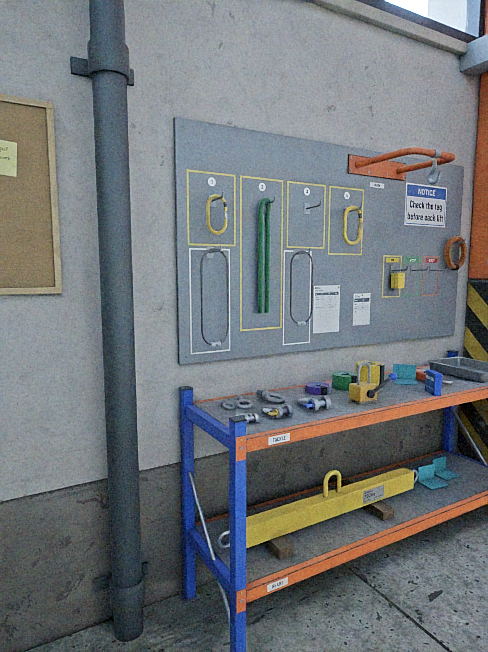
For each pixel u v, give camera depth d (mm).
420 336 2373
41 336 1491
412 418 2441
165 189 1640
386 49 2071
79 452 1593
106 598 1701
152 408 1708
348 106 2001
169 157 1634
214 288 1759
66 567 1615
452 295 2464
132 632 1619
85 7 1447
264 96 1793
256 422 1518
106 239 1441
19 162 1392
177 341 1727
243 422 1368
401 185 2187
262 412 1637
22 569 1542
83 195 1506
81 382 1570
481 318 2473
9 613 1537
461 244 2392
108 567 1692
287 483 2068
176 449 1775
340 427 1571
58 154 1456
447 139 2335
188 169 1654
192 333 1735
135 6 1520
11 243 1405
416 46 2159
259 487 1993
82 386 1573
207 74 1669
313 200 1943
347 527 1801
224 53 1692
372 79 2050
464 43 2268
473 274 2497
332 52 1928
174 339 1720
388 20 2013
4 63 1357
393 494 1967
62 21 1420
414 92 2186
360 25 1985
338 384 1934
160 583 1806
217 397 1840
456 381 2085
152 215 1627
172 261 1682
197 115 1668
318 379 2089
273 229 1861
